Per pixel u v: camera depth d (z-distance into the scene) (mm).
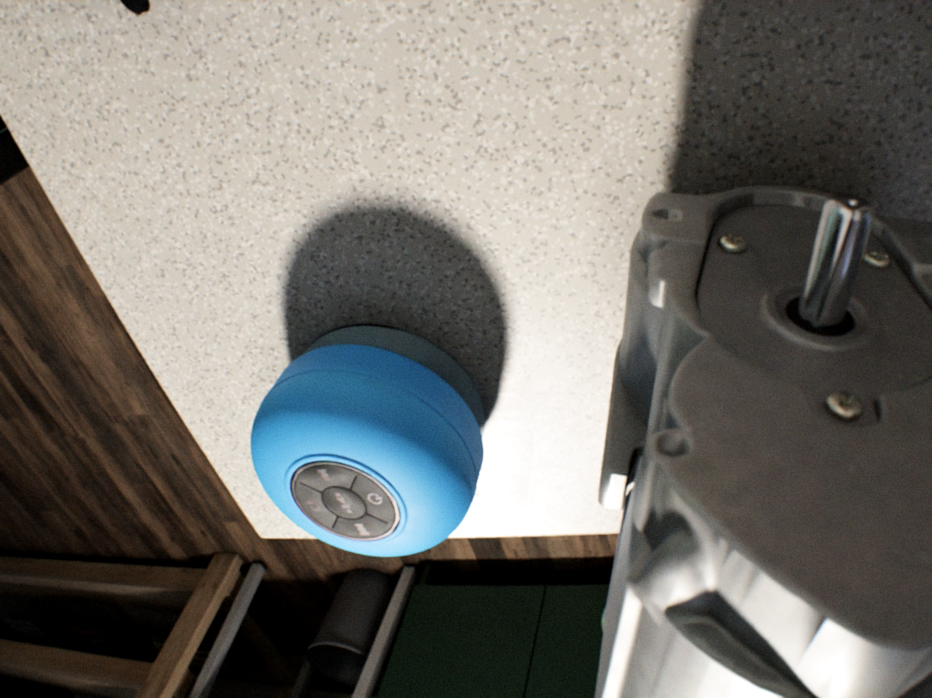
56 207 272
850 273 133
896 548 97
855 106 182
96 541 2317
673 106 195
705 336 138
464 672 1559
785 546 100
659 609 114
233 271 271
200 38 215
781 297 150
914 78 173
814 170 196
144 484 2014
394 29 201
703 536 107
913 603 90
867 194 195
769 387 126
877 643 87
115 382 1762
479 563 1844
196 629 1904
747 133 194
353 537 267
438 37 199
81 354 1730
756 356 136
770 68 182
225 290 278
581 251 231
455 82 207
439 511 252
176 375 316
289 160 236
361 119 221
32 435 2021
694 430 119
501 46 197
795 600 94
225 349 298
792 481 109
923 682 99
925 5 162
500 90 205
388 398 238
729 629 109
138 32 218
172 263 276
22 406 1943
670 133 200
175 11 211
